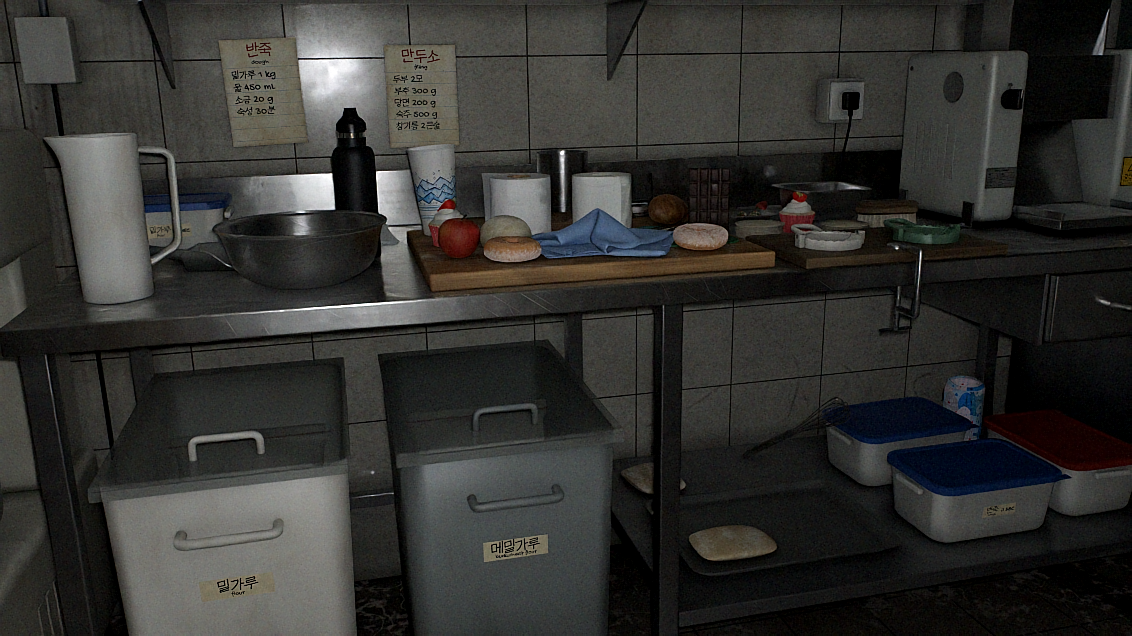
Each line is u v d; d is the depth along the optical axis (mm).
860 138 2226
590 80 2031
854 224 1801
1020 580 2141
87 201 1284
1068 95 1821
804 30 2124
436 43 1932
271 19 1844
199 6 1806
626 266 1428
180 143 1858
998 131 1773
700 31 2065
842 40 2153
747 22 2086
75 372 1915
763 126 2157
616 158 2088
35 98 1775
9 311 1607
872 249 1539
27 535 1535
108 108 1811
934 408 2178
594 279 1421
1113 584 2118
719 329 2258
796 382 2348
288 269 1343
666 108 2089
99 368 1891
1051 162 1940
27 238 1624
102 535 1908
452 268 1397
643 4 1765
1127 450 1924
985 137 1777
